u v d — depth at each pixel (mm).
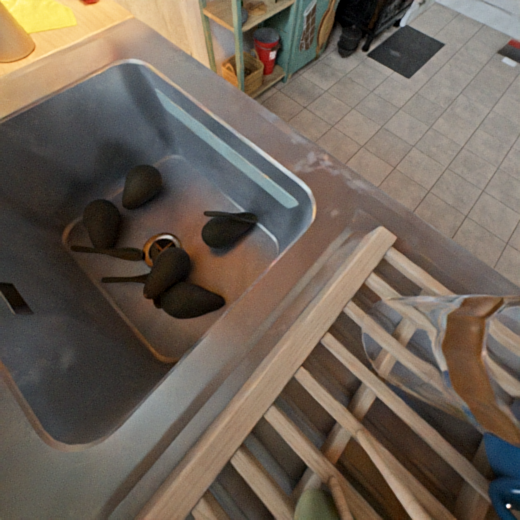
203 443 140
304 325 163
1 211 304
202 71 295
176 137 412
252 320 187
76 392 198
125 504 148
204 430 164
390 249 190
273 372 151
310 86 1591
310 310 173
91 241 362
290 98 1540
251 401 145
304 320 166
